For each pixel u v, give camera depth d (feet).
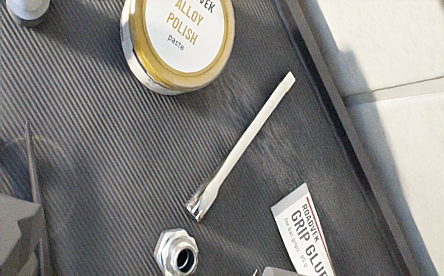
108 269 1.111
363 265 1.480
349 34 1.360
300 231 1.347
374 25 1.263
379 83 1.362
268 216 1.321
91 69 1.105
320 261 1.342
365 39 1.317
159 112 1.180
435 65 1.165
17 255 0.194
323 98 1.413
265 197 1.318
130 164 1.142
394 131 1.418
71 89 1.083
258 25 1.323
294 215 1.347
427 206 1.472
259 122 1.262
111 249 1.115
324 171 1.418
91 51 1.106
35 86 1.047
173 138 1.196
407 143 1.398
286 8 1.337
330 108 1.411
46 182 1.052
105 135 1.116
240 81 1.291
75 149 1.083
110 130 1.122
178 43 1.037
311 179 1.395
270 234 1.323
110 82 1.125
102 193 1.109
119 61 1.136
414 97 1.288
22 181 1.030
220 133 1.258
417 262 1.678
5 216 0.201
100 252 1.103
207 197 1.167
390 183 1.569
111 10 1.131
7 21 1.024
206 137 1.239
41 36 1.056
